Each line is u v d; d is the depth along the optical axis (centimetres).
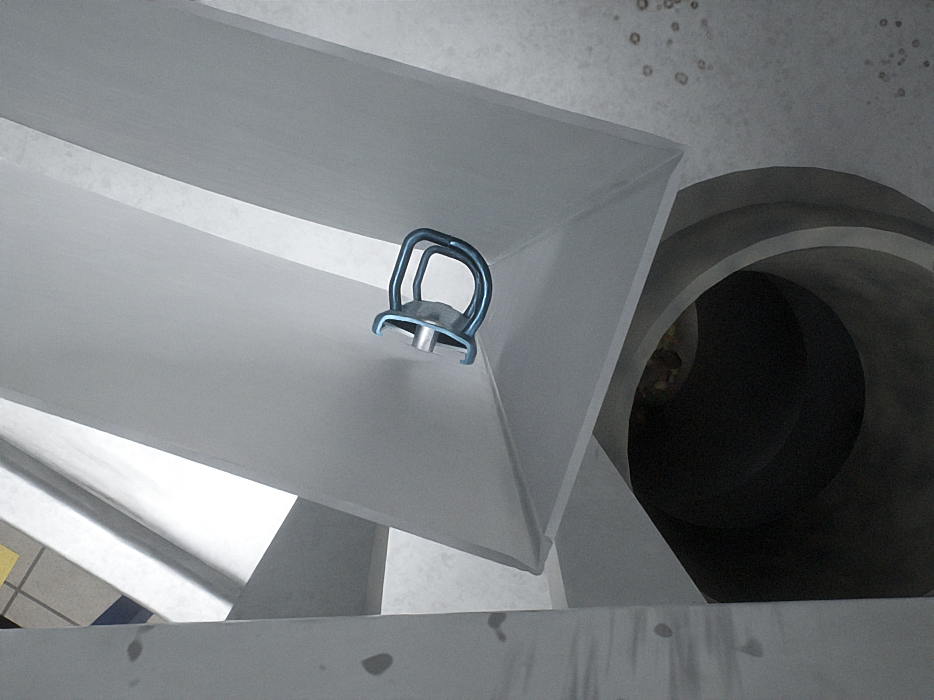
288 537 8.3
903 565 34.4
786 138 35.4
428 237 16.4
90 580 130.8
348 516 8.6
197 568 37.4
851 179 34.9
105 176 36.0
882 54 34.8
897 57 34.8
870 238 30.2
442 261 36.2
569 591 7.4
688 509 52.9
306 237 36.2
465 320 22.4
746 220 31.4
